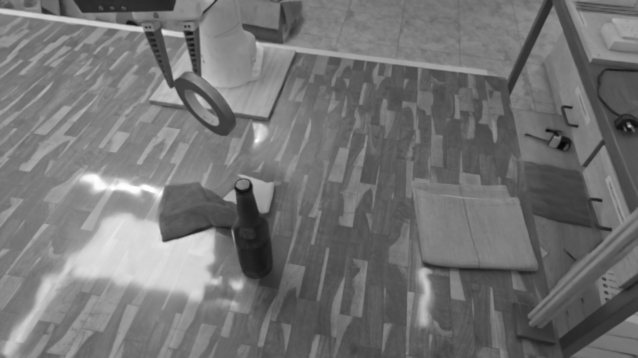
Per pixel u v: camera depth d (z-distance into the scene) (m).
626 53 1.254
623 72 1.218
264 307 0.708
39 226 0.811
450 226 0.817
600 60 1.237
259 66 1.153
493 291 0.737
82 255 0.770
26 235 0.797
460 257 0.763
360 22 3.121
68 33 1.291
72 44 1.250
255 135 0.998
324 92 1.117
